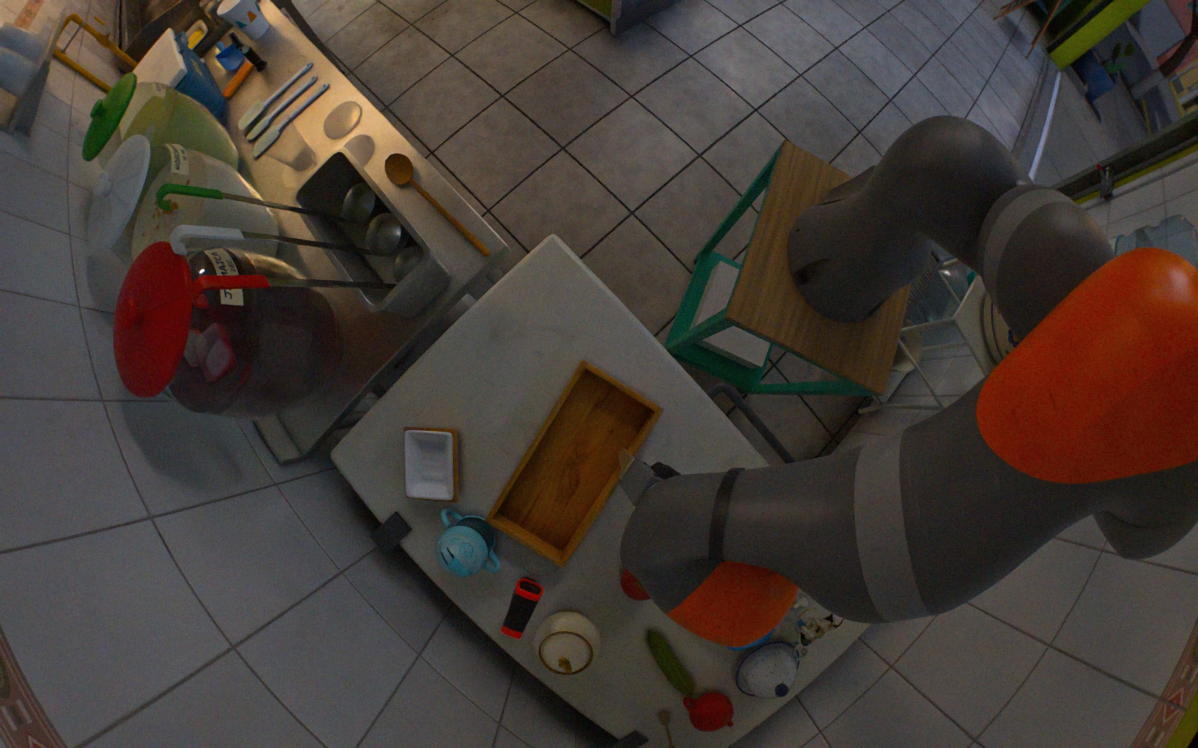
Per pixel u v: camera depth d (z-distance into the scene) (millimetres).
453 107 1696
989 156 313
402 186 794
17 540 126
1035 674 300
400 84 1713
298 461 759
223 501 503
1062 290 184
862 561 212
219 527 461
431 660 636
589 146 1670
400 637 626
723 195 1648
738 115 1677
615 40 1715
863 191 535
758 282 750
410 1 1763
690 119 1676
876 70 1703
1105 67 1352
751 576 315
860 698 597
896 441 237
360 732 389
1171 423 57
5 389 179
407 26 1746
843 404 1580
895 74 1703
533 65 1707
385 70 1723
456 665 675
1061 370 119
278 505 617
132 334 353
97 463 305
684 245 1634
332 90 819
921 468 200
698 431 732
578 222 1645
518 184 1661
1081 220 169
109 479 313
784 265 752
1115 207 643
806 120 1675
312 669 419
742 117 1676
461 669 676
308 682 395
